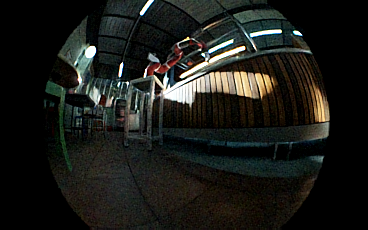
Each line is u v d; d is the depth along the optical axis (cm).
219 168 48.4
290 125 29.3
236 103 61.9
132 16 92.5
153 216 13.8
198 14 123.1
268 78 40.4
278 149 55.7
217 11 98.7
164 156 74.1
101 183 19.5
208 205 19.5
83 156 32.4
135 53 275.9
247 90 54.7
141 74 428.5
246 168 41.4
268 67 38.4
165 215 15.1
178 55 107.7
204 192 27.2
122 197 17.9
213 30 181.8
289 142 30.7
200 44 77.6
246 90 55.3
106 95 447.7
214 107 77.3
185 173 44.6
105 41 140.4
